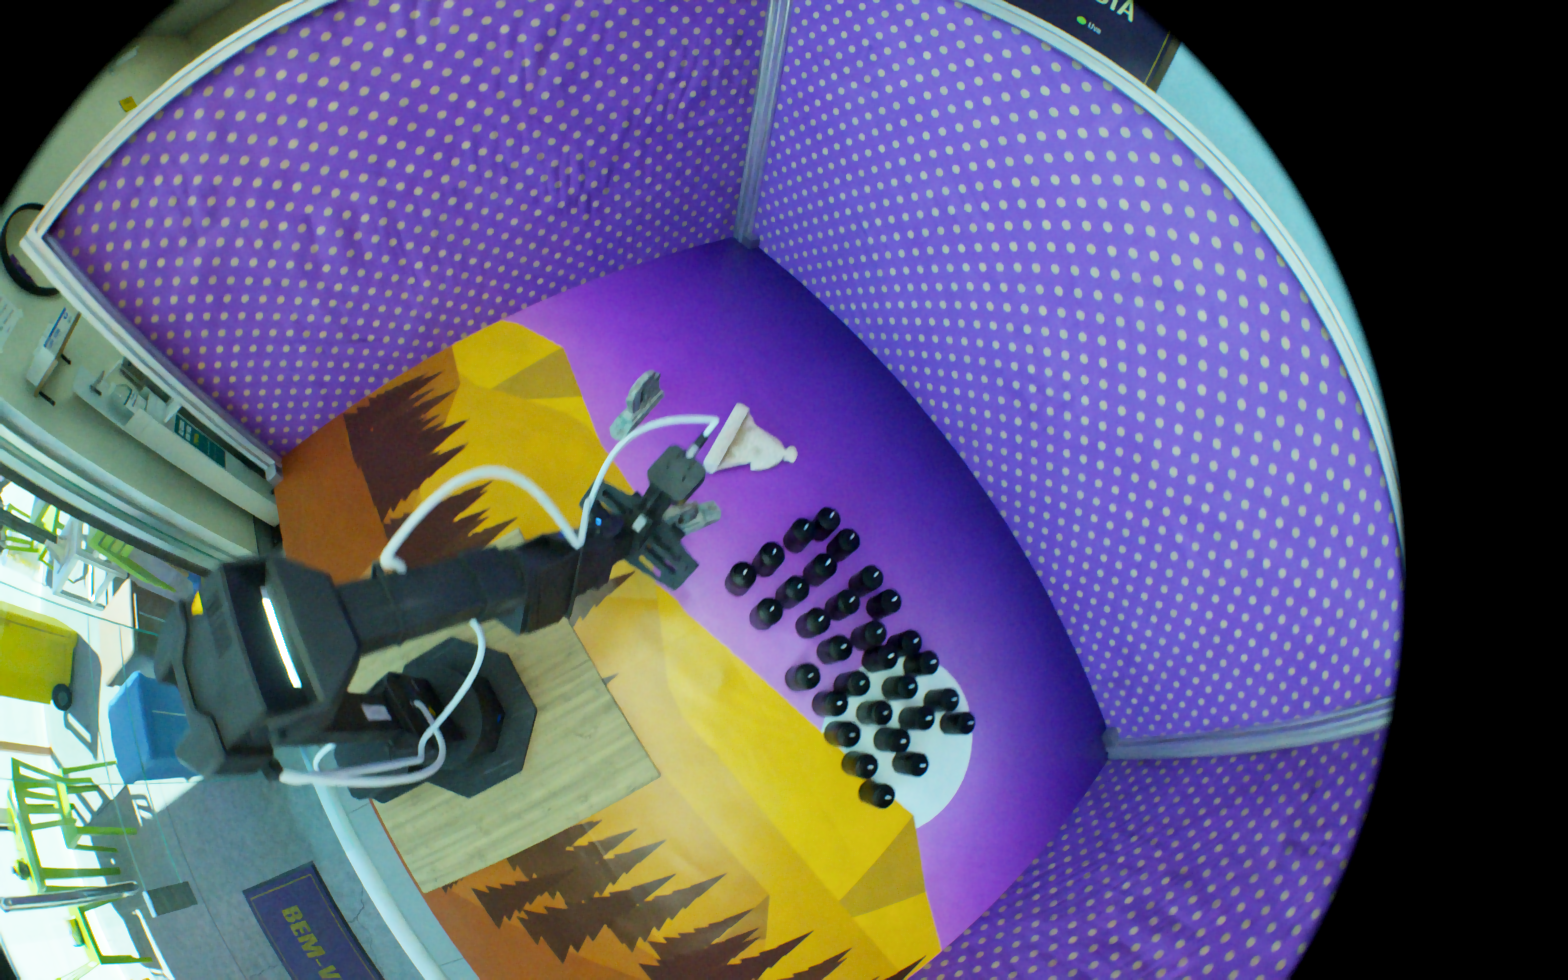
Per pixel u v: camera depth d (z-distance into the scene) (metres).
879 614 0.601
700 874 0.532
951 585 0.641
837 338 0.770
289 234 0.377
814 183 0.599
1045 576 0.630
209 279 0.335
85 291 0.163
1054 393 0.460
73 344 0.458
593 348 0.751
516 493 0.673
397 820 0.532
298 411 0.648
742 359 0.747
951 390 0.646
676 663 0.609
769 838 0.545
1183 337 0.224
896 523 0.667
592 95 0.427
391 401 0.725
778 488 0.679
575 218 0.646
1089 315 0.339
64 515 1.679
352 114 0.282
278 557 0.205
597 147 0.525
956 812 0.545
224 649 0.158
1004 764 0.562
